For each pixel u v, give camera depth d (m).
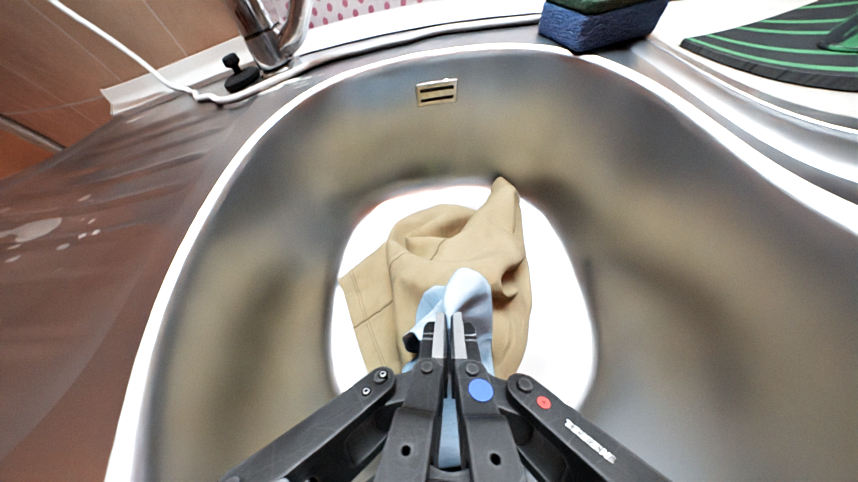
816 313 0.067
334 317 0.222
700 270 0.105
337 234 0.254
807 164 0.076
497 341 0.167
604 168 0.171
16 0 0.200
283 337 0.161
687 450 0.083
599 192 0.181
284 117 0.165
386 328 0.214
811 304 0.068
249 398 0.114
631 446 0.106
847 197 0.067
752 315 0.081
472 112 0.220
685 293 0.113
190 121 0.199
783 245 0.075
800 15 0.128
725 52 0.118
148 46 0.229
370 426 0.074
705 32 0.146
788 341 0.071
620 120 0.147
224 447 0.085
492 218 0.230
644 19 0.137
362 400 0.064
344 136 0.215
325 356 0.197
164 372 0.078
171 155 0.172
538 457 0.059
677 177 0.116
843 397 0.060
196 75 0.253
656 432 0.100
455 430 0.136
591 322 0.184
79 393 0.068
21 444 0.062
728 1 0.174
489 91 0.201
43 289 0.108
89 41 0.221
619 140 0.152
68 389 0.070
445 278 0.160
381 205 0.289
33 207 0.166
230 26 0.227
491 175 0.273
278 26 0.180
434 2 0.212
